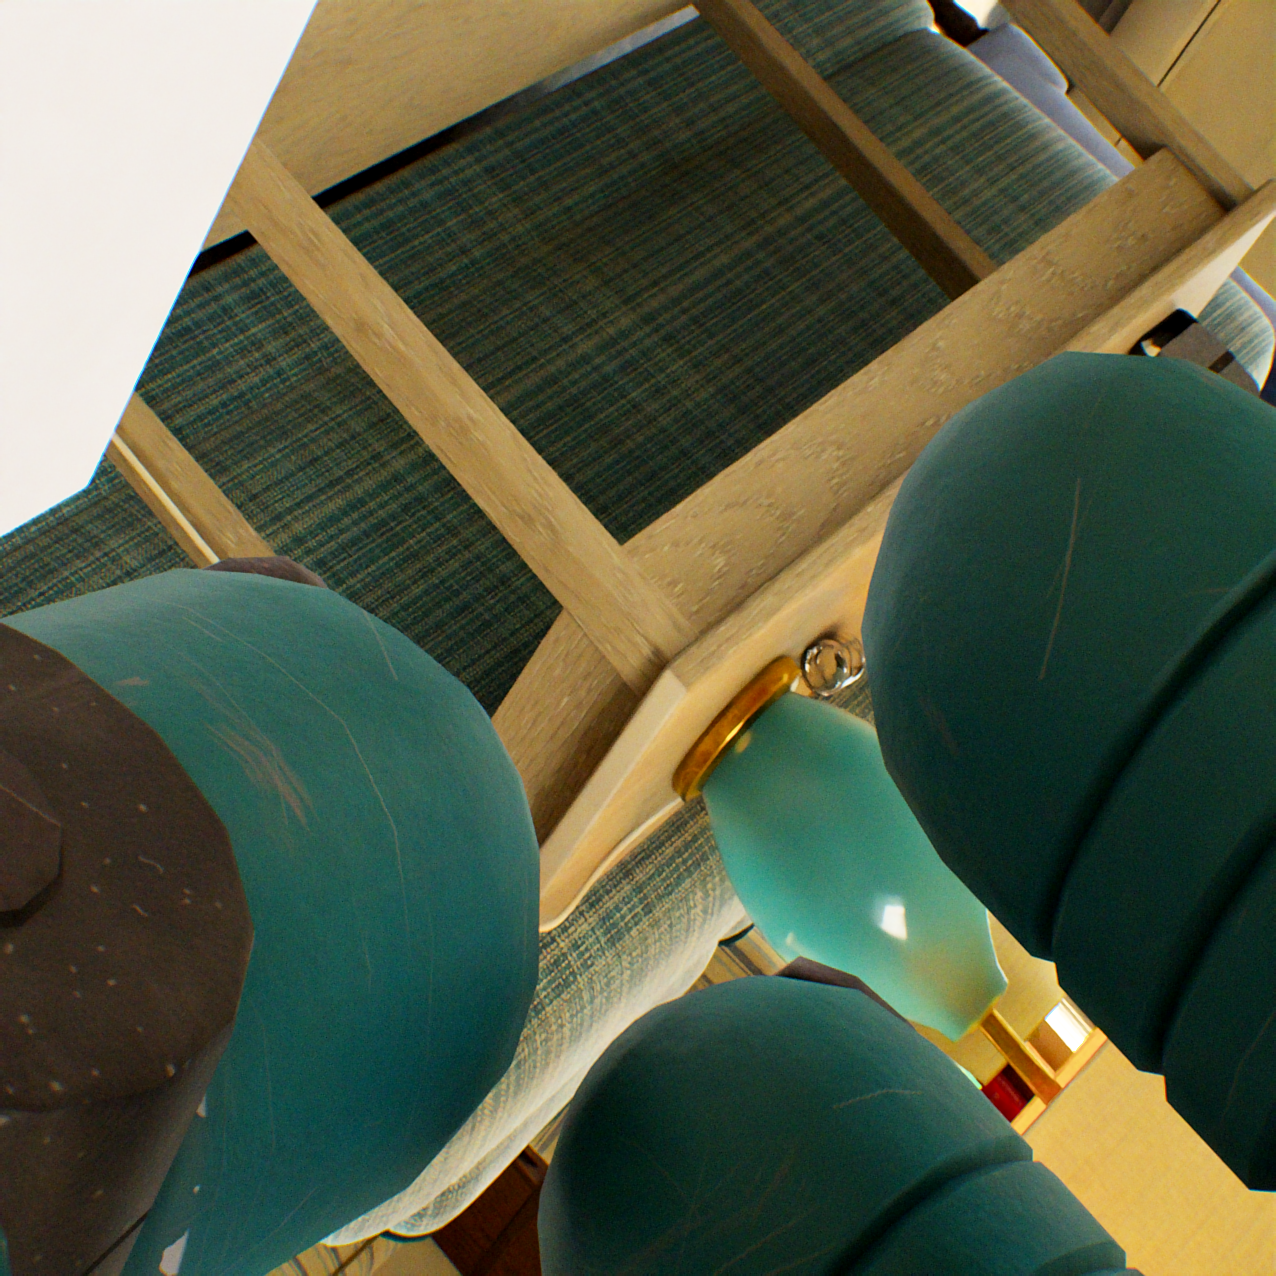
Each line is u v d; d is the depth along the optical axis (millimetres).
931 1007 2306
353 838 145
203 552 2342
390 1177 154
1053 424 137
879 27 3550
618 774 2187
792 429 2389
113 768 136
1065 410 138
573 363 2892
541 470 2196
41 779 133
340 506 2624
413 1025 148
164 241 587
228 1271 143
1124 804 131
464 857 152
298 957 140
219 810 140
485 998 153
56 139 518
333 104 2588
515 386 2833
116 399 625
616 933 2455
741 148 3261
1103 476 135
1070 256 2734
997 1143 157
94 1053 122
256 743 144
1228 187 2919
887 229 3265
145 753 138
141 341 614
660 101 3246
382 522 2633
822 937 2286
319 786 145
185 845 135
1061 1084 2480
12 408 585
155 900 131
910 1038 160
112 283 581
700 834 2560
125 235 570
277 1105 139
